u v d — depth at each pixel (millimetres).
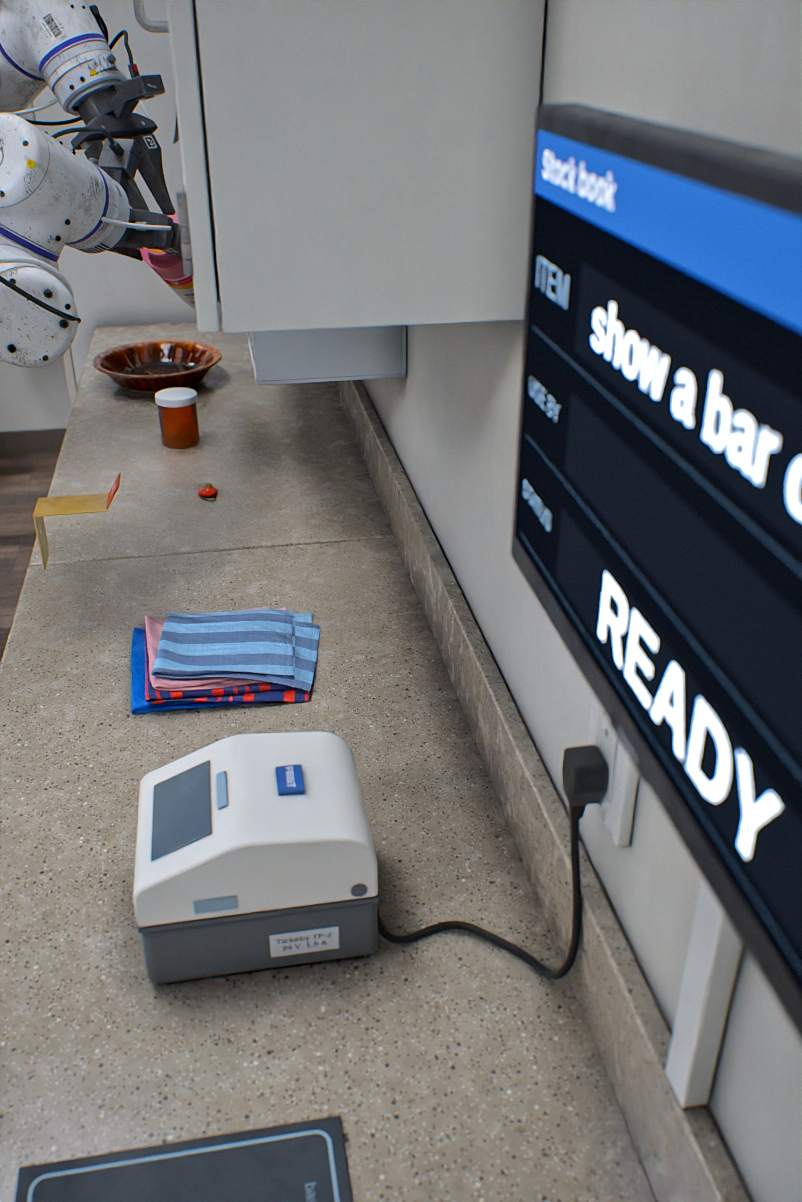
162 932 742
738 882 370
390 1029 741
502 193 750
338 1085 702
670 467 396
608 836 723
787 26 422
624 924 707
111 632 1213
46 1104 690
